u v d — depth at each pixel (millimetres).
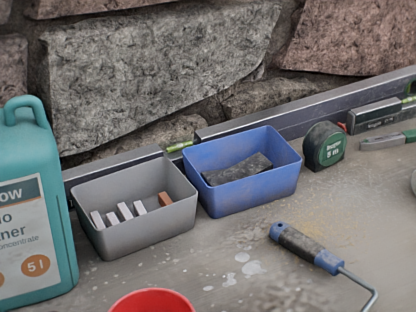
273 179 1101
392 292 978
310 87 1318
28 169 850
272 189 1114
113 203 1112
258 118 1214
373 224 1088
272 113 1225
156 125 1247
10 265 918
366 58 1337
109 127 1168
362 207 1120
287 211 1116
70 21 1073
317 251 1001
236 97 1266
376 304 962
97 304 972
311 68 1303
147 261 1035
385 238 1063
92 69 1101
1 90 1043
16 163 843
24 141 856
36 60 1083
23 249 911
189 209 1053
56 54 1063
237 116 1275
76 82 1102
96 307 967
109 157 1134
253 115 1222
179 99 1209
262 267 1021
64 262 954
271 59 1275
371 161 1215
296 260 1031
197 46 1168
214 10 1156
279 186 1117
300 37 1255
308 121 1262
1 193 853
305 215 1108
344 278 1001
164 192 1122
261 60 1246
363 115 1258
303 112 1245
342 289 984
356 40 1304
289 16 1243
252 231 1081
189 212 1057
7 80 1039
